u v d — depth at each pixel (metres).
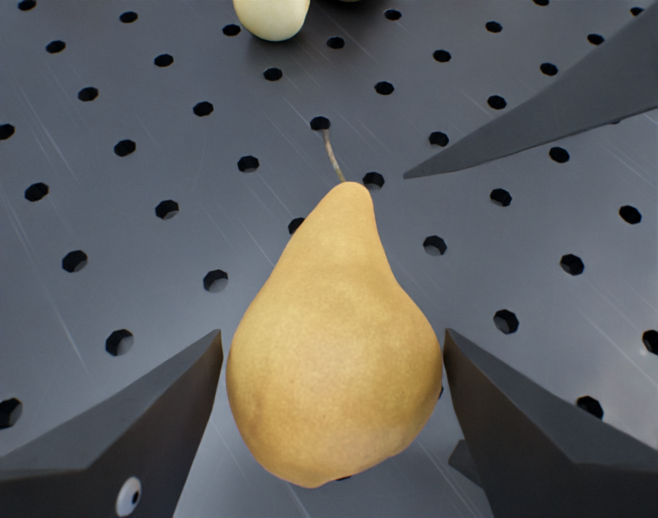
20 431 0.182
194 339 0.201
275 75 0.287
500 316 0.223
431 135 0.264
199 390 0.105
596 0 0.324
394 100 0.272
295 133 0.258
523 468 0.083
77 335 0.200
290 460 0.100
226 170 0.244
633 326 0.212
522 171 0.251
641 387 0.199
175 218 0.229
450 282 0.219
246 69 0.279
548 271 0.223
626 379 0.200
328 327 0.104
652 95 0.072
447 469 0.181
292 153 0.251
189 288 0.212
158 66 0.287
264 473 0.178
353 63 0.285
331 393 0.098
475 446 0.103
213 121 0.259
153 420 0.085
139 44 0.286
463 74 0.284
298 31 0.297
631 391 0.198
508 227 0.234
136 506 0.080
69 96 0.264
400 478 0.179
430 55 0.291
